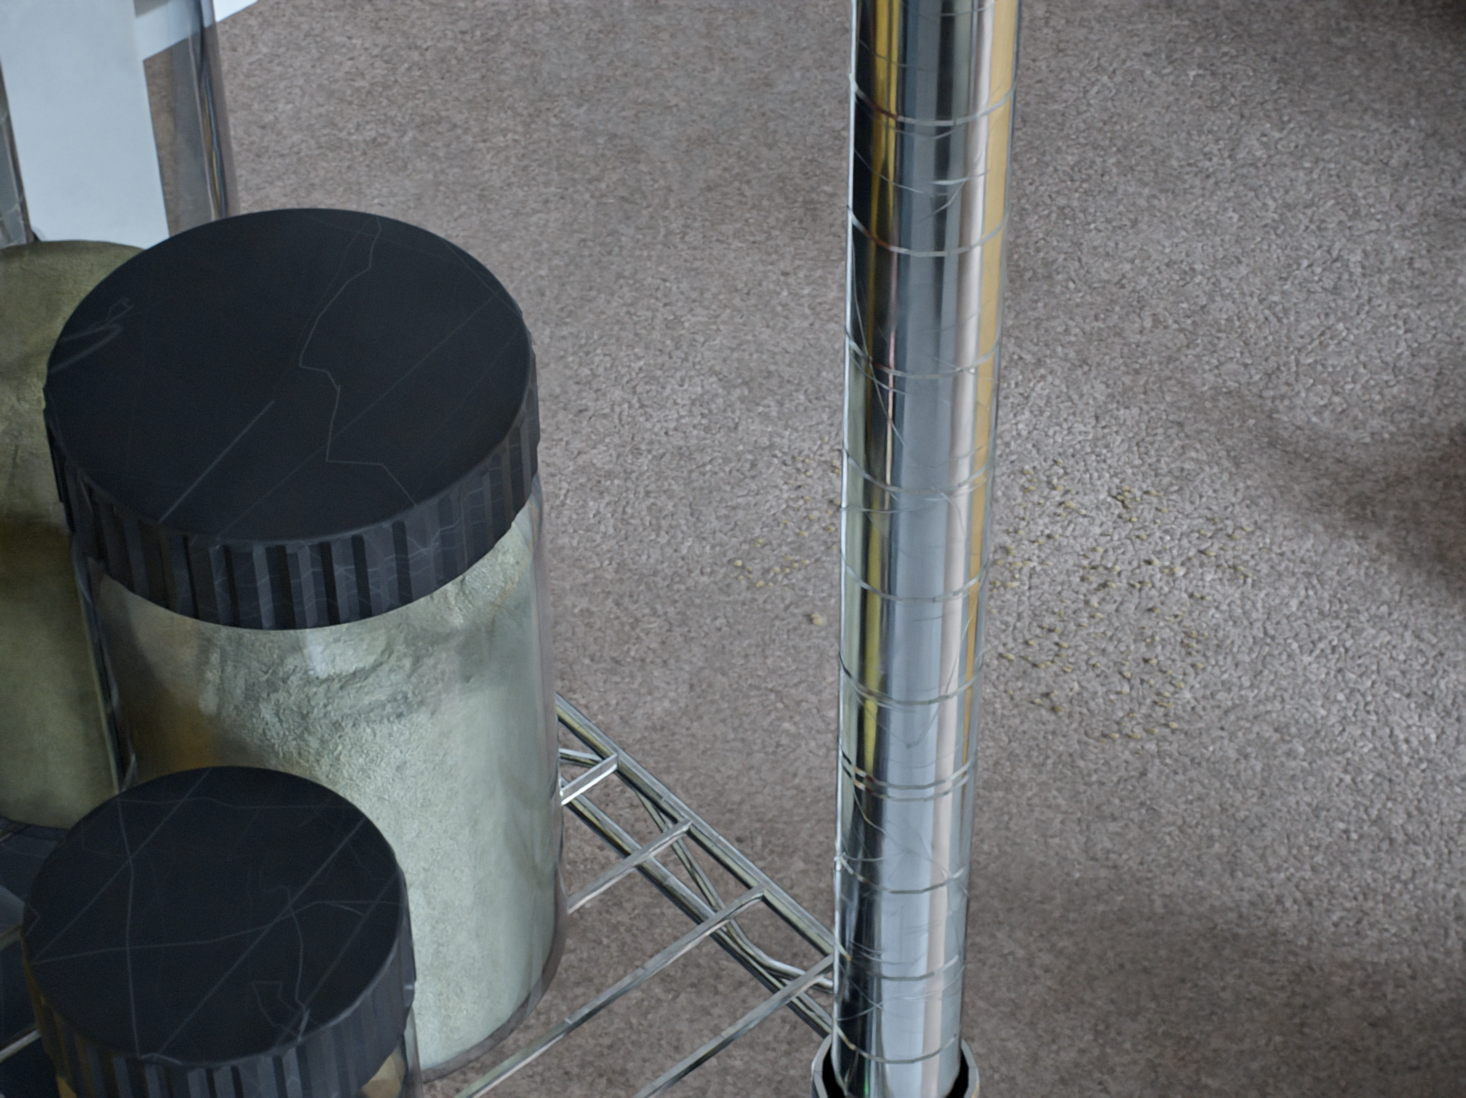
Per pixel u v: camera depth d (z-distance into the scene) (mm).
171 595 652
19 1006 839
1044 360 2463
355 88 2661
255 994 619
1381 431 2414
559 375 2459
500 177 2593
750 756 2234
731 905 785
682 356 2470
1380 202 2565
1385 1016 2099
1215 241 2540
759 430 2422
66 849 641
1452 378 2447
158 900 633
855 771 673
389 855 639
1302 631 2297
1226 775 2220
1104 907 2154
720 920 783
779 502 2377
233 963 624
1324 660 2281
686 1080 2075
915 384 600
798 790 2216
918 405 603
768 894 788
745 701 2264
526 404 666
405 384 664
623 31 2700
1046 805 2206
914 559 628
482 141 2620
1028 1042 2090
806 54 2680
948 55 553
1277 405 2432
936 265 582
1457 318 2485
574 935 2145
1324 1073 2073
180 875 636
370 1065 631
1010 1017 2102
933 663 647
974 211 577
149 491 646
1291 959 2127
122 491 646
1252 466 2394
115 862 639
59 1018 618
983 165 571
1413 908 2151
